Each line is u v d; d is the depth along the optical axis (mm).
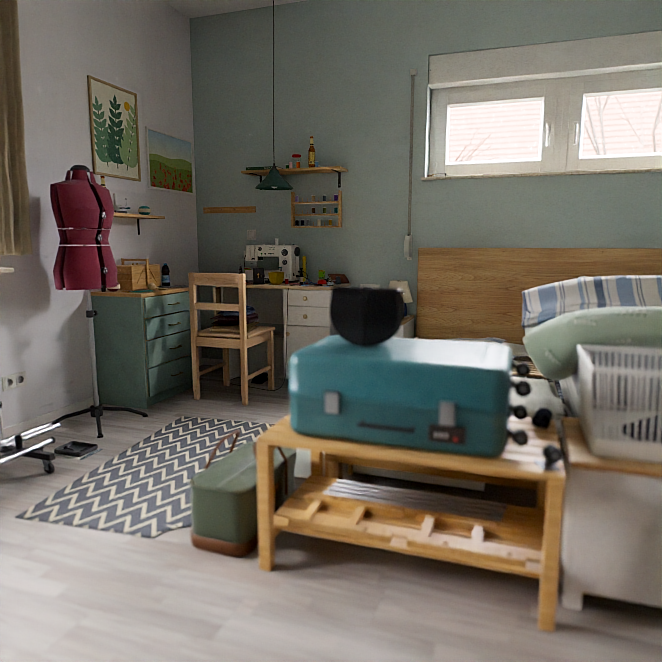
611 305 2180
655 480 1466
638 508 1491
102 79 3523
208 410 3485
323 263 4310
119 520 2094
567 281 2363
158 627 1516
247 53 4258
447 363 1551
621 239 3605
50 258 3209
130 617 1556
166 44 4119
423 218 4004
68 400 3397
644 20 3386
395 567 1798
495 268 3853
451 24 3749
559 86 3723
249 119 4334
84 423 3231
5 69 2685
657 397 1817
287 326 3938
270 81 4231
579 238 3686
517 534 1717
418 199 3996
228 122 4396
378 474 2434
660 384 1803
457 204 3911
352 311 1790
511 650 1431
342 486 2054
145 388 3488
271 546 1773
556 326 2036
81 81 3359
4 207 2755
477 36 3707
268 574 1759
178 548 1908
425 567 1798
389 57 3915
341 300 1800
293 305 3898
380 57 3935
